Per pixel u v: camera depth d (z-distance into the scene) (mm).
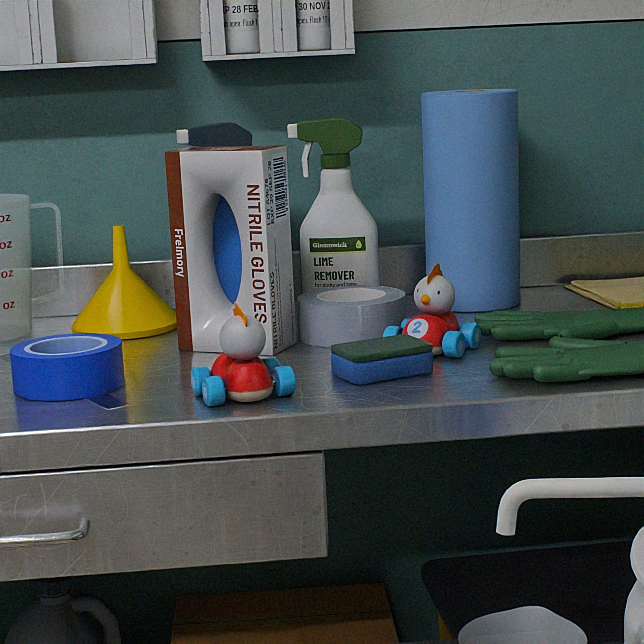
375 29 1743
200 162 1461
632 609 1096
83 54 1708
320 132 1616
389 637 1684
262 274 1459
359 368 1327
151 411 1271
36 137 1732
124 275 1635
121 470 1242
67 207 1755
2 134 1728
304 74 1747
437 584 1688
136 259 1778
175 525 1258
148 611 1886
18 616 1711
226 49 1655
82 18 1698
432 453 1875
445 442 1874
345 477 1871
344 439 1251
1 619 1869
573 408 1266
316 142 1767
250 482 1256
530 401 1260
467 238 1641
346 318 1490
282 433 1245
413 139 1779
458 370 1374
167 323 1628
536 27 1762
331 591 1836
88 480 1241
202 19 1631
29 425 1242
